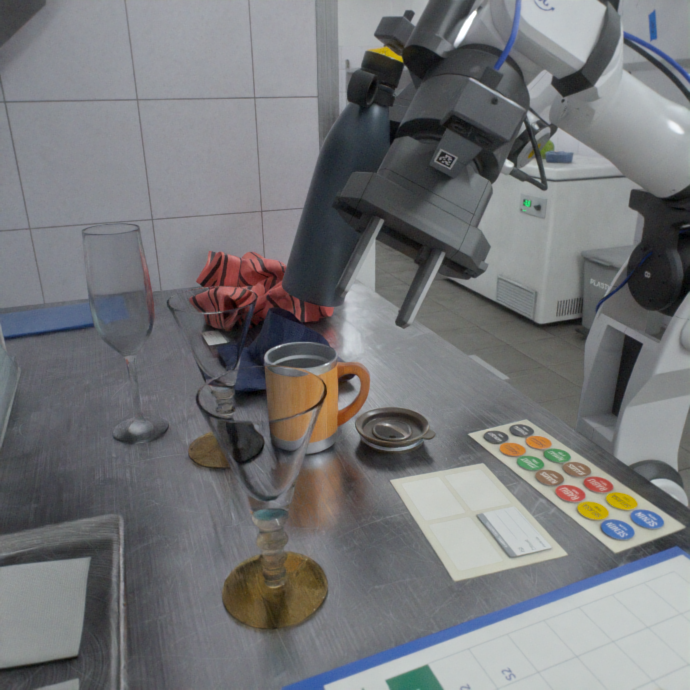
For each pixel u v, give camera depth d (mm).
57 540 498
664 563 469
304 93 1149
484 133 397
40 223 1070
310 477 587
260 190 1181
